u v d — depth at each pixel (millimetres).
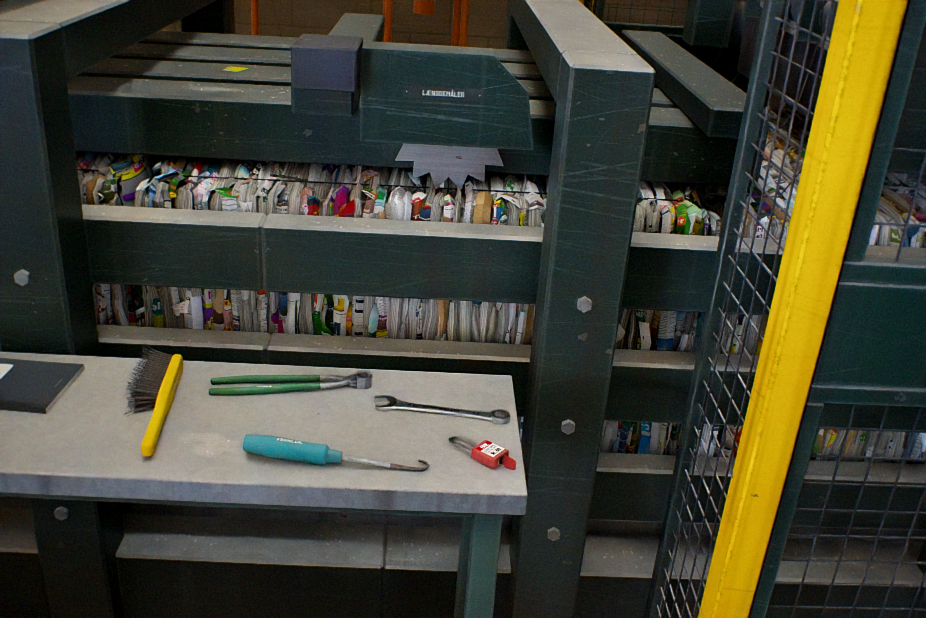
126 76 2013
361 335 1896
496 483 1365
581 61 1475
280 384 1559
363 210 1801
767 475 1330
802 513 2013
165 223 1695
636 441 2045
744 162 1484
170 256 1724
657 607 1892
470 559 1438
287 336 1859
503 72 1689
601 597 2019
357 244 1719
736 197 1510
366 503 1348
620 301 1637
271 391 1552
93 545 1861
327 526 2080
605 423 2001
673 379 1857
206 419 1474
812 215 1155
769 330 1273
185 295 1856
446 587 1999
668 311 1883
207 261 1729
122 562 1958
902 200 1969
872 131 1107
